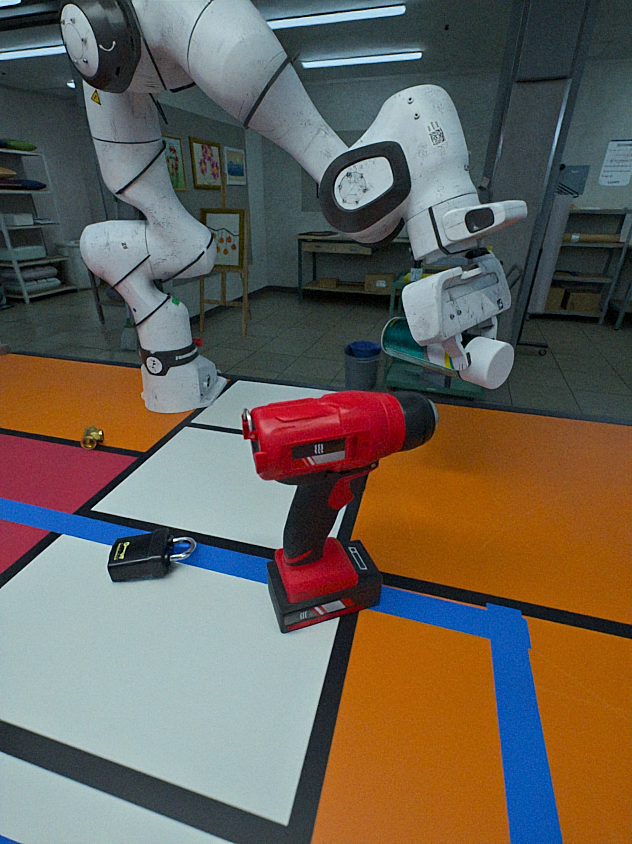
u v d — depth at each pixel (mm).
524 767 358
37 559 559
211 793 341
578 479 728
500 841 316
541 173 2539
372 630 470
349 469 406
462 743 373
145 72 564
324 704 401
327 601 464
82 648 449
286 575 451
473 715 394
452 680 422
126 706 398
